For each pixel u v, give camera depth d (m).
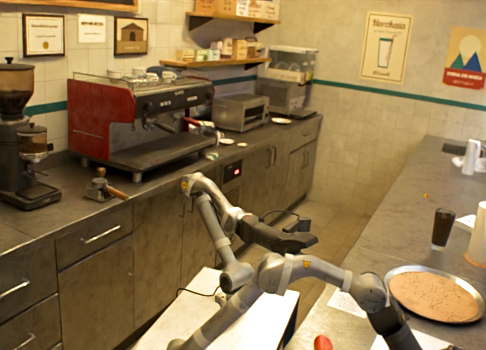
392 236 1.934
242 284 1.484
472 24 3.736
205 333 1.037
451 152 3.858
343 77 4.386
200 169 2.606
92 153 2.331
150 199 2.281
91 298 2.025
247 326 1.425
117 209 2.021
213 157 2.766
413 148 4.214
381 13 4.072
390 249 1.814
